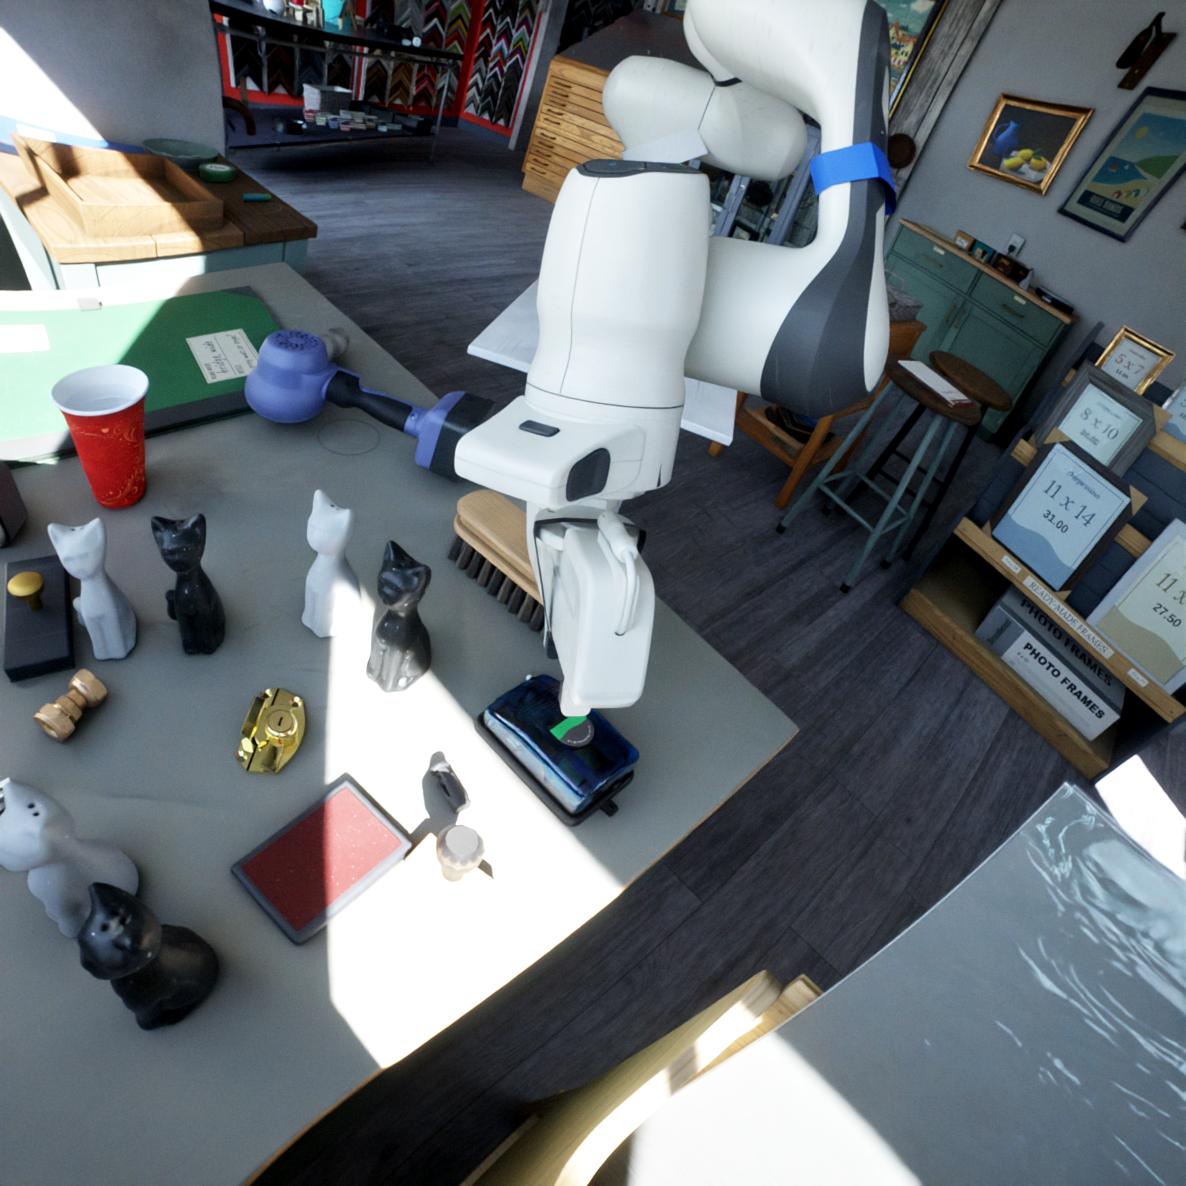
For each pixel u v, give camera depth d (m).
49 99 1.008
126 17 1.008
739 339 0.373
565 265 0.322
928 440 1.765
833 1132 0.377
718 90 0.668
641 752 0.515
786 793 1.475
